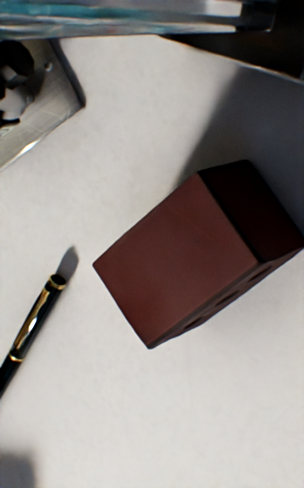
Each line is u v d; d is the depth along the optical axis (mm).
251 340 473
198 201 417
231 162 462
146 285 438
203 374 491
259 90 448
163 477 516
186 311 429
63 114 506
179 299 430
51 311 537
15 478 574
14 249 544
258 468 484
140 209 494
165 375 504
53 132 515
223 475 495
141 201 493
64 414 545
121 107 490
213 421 493
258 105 450
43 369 548
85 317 525
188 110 470
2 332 559
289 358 464
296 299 457
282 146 447
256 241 414
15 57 469
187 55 465
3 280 552
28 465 567
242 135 457
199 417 497
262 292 465
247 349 475
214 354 486
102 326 520
